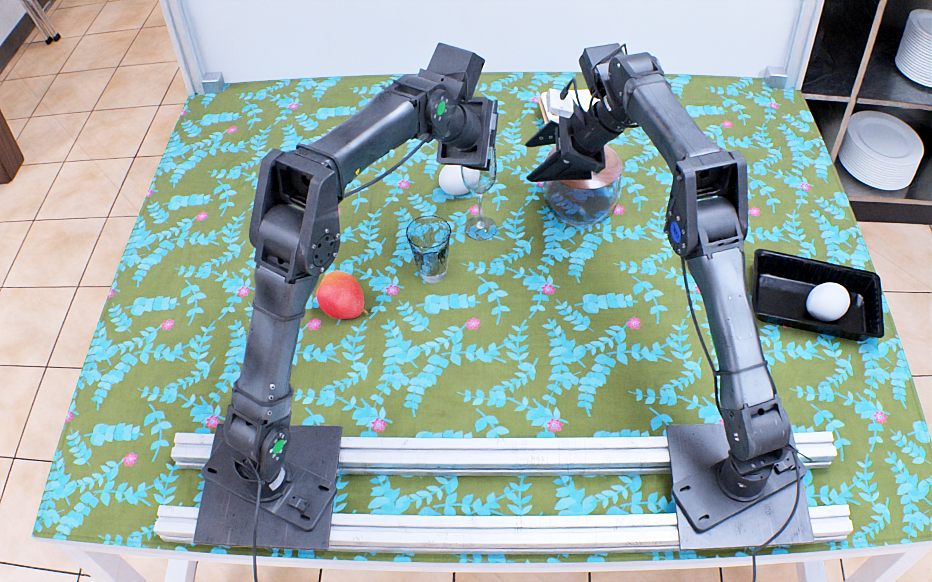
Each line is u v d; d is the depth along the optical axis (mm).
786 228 1390
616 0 1550
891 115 2316
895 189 2249
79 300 2313
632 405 1179
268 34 1635
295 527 1030
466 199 1462
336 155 869
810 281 1306
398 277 1352
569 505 1085
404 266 1367
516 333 1270
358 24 1616
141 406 1210
